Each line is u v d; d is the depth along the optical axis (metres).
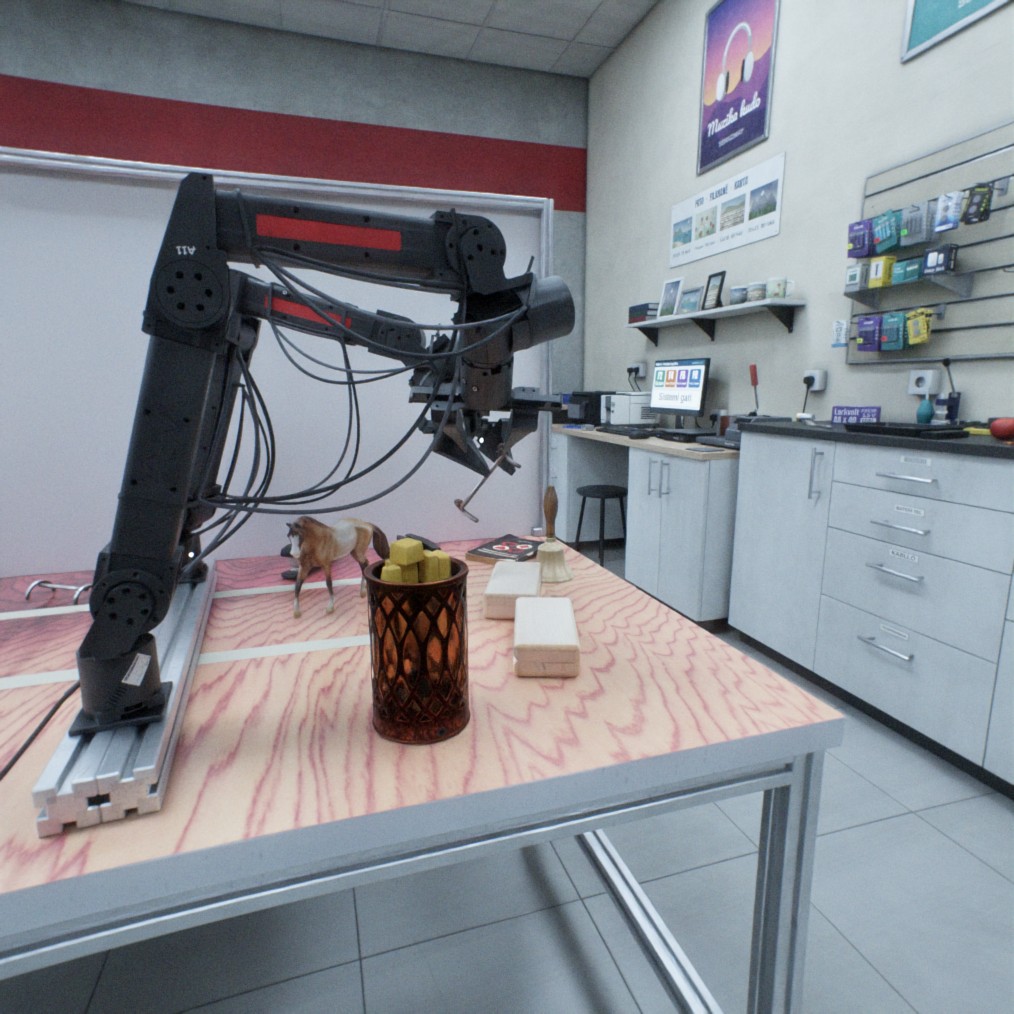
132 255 1.071
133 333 1.093
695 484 2.535
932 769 1.730
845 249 2.485
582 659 0.764
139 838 0.468
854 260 2.448
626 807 0.583
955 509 1.624
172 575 0.542
